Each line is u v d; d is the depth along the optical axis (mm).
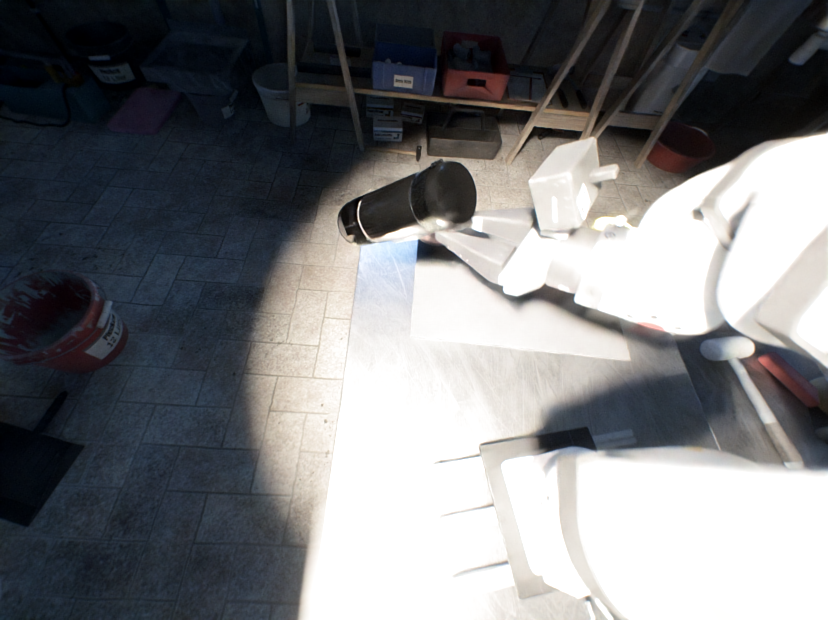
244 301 1304
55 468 974
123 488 967
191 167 1656
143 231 1435
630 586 156
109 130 1747
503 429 529
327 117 1957
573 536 194
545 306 650
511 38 1903
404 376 562
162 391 1110
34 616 820
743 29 1273
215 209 1530
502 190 1753
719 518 120
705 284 245
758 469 121
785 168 192
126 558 889
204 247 1418
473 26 1863
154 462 1005
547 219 274
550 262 307
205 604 856
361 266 671
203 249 1413
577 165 249
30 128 1707
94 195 1516
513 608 419
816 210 169
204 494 975
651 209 290
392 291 646
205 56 1727
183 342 1201
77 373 1111
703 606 121
